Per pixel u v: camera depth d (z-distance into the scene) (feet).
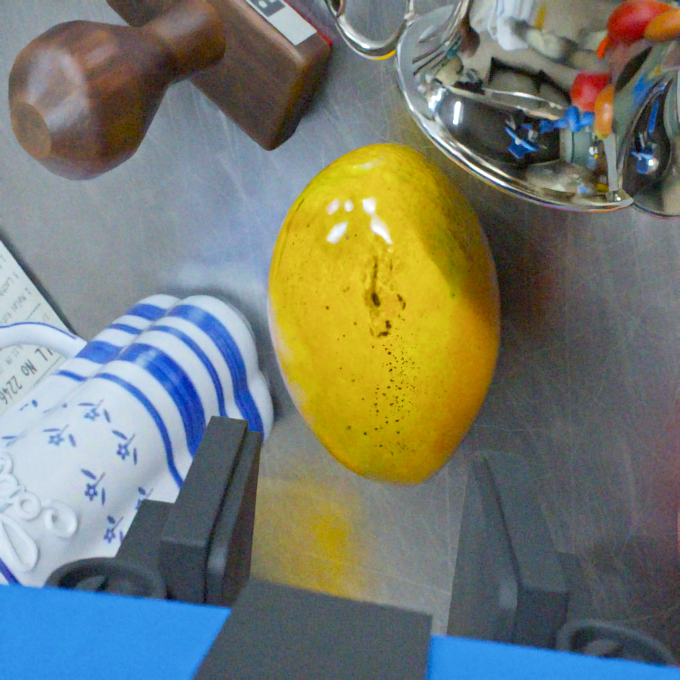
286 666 0.215
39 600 0.240
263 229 1.060
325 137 0.968
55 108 0.763
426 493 1.107
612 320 0.895
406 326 0.797
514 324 0.950
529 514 0.423
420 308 0.796
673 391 0.895
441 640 0.244
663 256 0.844
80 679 0.213
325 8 0.906
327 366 0.821
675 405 0.900
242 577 0.461
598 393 0.936
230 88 0.926
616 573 1.019
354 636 0.233
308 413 0.870
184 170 1.081
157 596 0.347
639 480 0.955
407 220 0.795
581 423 0.961
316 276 0.807
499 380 0.988
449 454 0.896
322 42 0.897
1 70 1.159
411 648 0.231
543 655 0.243
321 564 1.254
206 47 0.889
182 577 0.370
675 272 0.845
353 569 1.227
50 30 0.791
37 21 1.096
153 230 1.146
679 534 0.777
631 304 0.879
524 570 0.377
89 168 0.794
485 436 1.028
